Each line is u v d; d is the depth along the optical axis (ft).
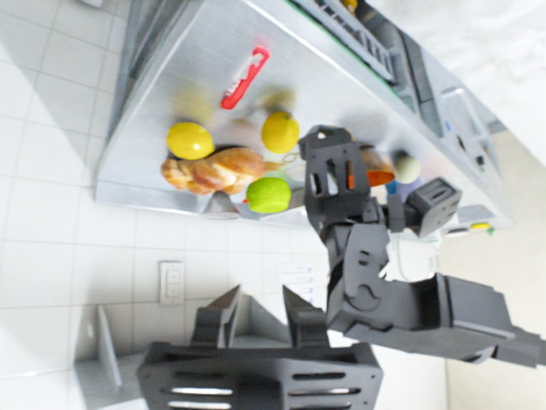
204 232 2.838
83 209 2.131
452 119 2.435
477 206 4.988
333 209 0.821
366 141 1.654
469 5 0.609
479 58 0.790
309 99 1.229
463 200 3.226
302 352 0.539
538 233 5.594
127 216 2.361
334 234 0.758
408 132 1.529
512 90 0.939
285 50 0.928
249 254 3.157
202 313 0.618
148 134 1.492
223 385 0.498
